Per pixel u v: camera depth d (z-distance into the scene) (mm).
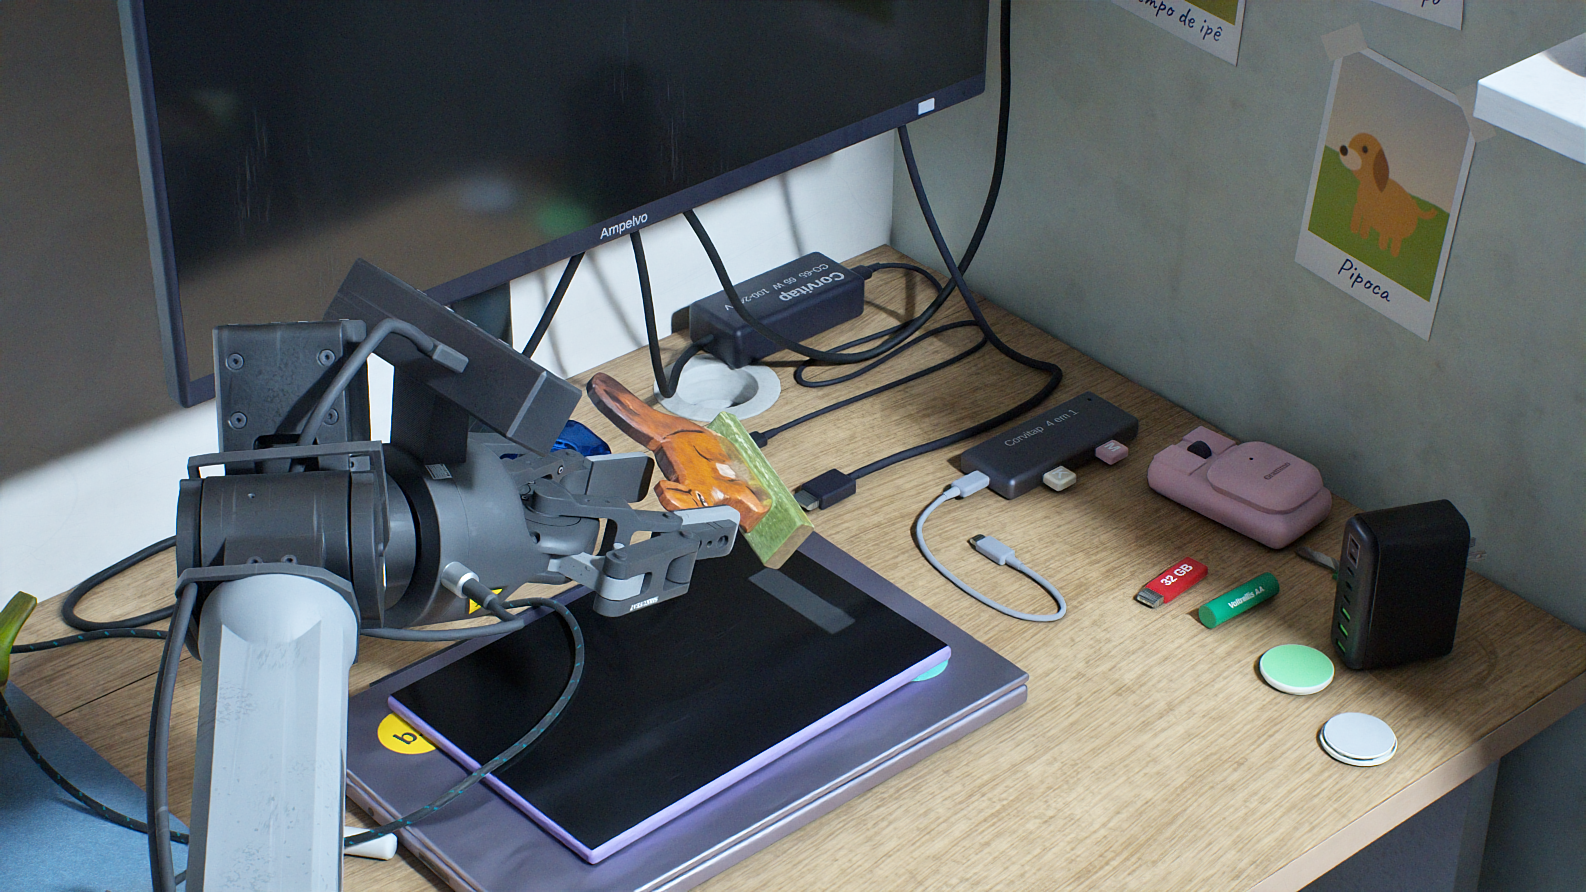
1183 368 1803
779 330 1841
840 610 1573
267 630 1008
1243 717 1547
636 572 1186
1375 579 1541
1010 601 1632
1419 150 1591
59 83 1496
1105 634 1607
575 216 1534
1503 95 1251
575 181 1523
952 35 1670
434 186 1460
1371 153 1619
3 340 1541
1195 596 1638
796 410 1797
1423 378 1651
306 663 1000
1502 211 1563
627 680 1520
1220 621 1607
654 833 1433
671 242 1844
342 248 1438
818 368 1838
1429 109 1575
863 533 1687
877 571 1655
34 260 1532
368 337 1095
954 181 1910
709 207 1853
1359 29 1593
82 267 1554
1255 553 1673
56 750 1510
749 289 1860
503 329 1707
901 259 1955
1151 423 1788
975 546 1677
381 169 1433
